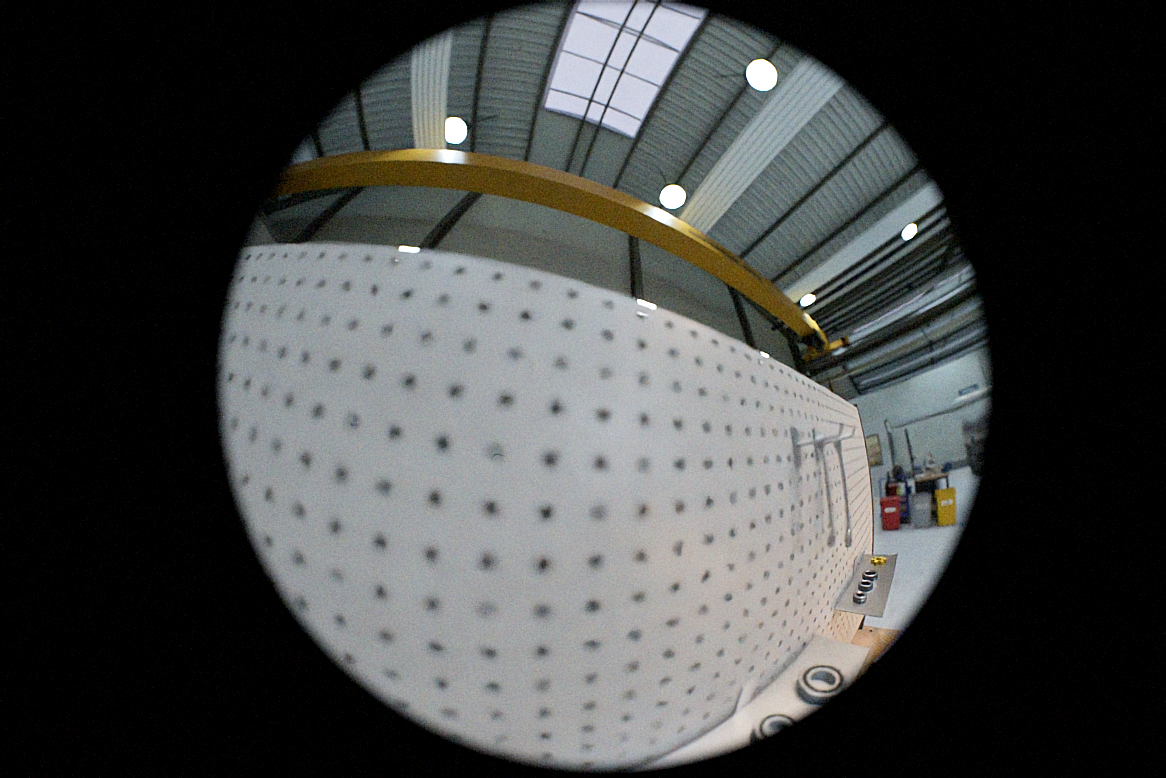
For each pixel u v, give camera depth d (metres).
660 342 0.226
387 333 0.165
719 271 3.615
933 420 3.082
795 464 0.261
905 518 1.543
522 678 0.074
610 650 0.103
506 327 0.167
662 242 3.215
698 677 0.104
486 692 0.058
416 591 0.078
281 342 0.075
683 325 0.252
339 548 0.064
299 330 0.087
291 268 0.086
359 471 0.090
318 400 0.087
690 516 0.170
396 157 1.565
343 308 0.112
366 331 0.118
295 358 0.082
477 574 0.100
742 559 0.172
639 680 0.094
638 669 0.099
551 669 0.084
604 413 0.229
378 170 1.491
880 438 3.909
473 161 2.030
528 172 2.304
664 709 0.080
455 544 0.102
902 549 1.034
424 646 0.061
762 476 0.222
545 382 0.165
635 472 0.166
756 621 0.148
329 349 0.100
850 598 0.203
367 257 0.145
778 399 0.292
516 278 0.187
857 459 0.444
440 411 0.128
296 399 0.077
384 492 0.124
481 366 0.150
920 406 3.682
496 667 0.072
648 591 0.132
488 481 0.126
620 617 0.117
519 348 0.166
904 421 4.250
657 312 0.241
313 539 0.056
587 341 0.192
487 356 0.154
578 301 0.204
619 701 0.080
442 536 0.101
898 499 1.689
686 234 3.171
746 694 0.095
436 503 0.141
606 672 0.092
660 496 0.167
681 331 0.246
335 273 0.112
